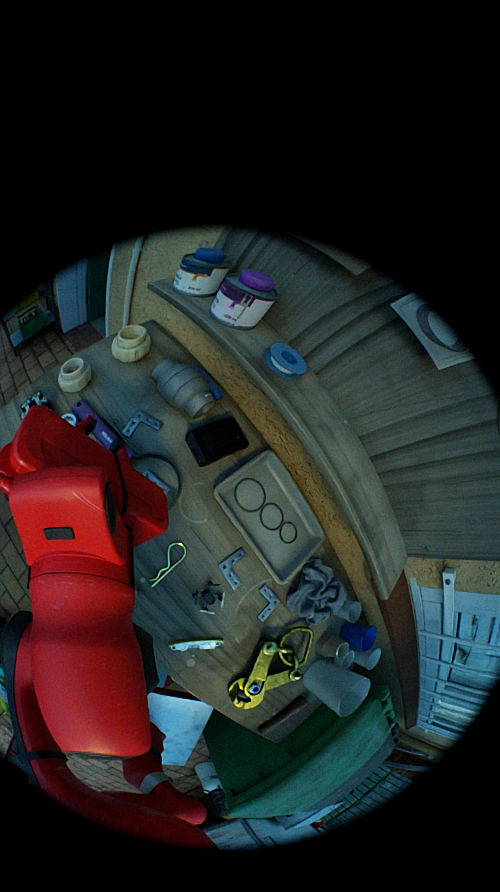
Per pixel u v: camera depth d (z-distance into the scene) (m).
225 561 0.458
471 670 0.222
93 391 0.368
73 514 0.109
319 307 0.166
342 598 0.495
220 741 0.693
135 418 0.399
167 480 0.426
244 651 0.477
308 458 0.439
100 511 0.115
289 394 0.247
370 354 0.176
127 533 0.172
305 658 0.479
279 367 0.239
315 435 0.258
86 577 0.124
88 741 0.075
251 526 0.478
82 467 0.107
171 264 0.206
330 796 0.452
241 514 0.471
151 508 0.254
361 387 0.226
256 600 0.485
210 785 1.004
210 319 0.213
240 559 0.469
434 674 0.416
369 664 0.537
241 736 0.670
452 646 0.333
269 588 0.491
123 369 0.387
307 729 0.542
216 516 0.457
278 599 0.499
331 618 0.562
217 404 0.459
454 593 0.275
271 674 0.469
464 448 0.143
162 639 0.420
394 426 0.226
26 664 0.133
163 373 0.356
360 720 0.435
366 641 0.528
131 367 0.393
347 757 0.419
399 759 1.240
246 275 0.134
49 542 0.116
